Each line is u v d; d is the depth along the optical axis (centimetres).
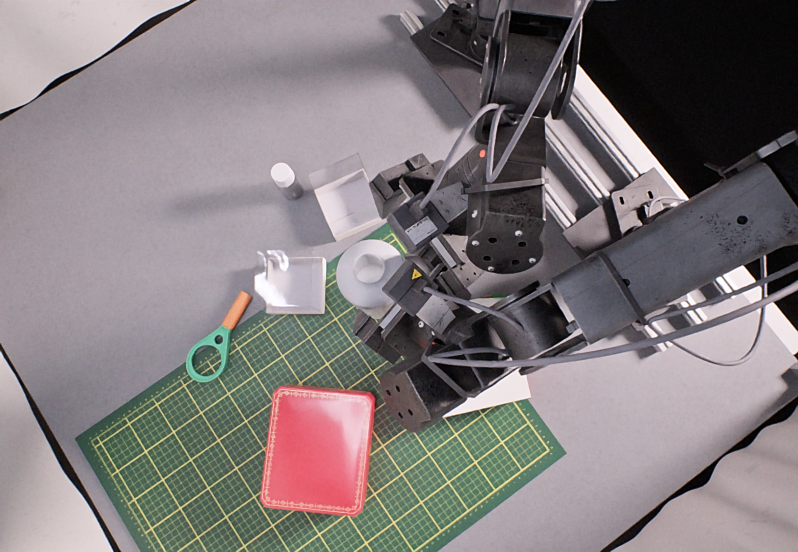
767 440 75.3
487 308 40.1
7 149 85.4
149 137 85.7
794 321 155.0
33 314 81.1
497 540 75.7
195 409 78.5
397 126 85.8
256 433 77.9
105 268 82.2
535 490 76.8
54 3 75.9
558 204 81.6
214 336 79.1
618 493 76.7
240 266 82.2
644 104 166.1
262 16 89.0
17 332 80.7
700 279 37.6
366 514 76.0
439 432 77.8
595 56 168.7
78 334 80.6
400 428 77.9
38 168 84.9
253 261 82.3
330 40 88.3
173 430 78.0
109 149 85.4
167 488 76.7
